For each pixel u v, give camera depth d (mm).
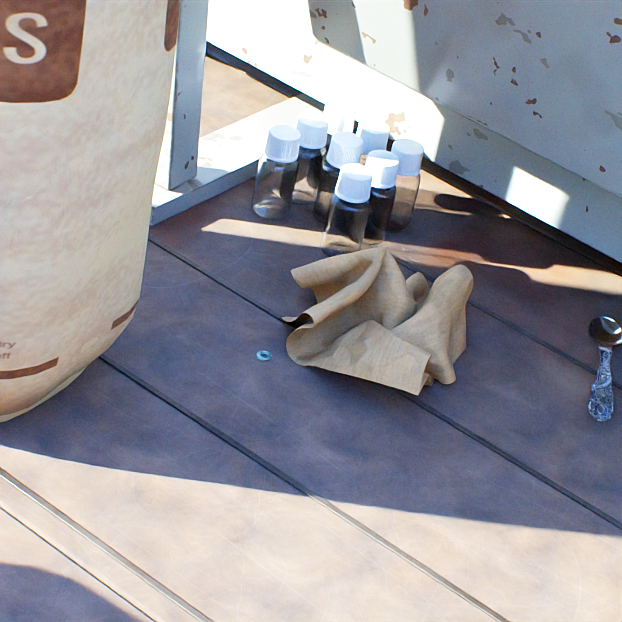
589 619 1282
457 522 1345
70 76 1159
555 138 1454
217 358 1461
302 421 1413
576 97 1414
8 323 1252
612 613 1292
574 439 1456
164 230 1605
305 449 1384
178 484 1324
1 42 1125
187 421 1387
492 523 1351
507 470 1407
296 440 1392
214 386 1430
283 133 1614
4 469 1304
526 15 1401
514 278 1643
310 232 1646
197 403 1408
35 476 1303
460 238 1685
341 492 1350
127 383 1413
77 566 1235
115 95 1207
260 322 1514
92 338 1339
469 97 1493
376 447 1402
